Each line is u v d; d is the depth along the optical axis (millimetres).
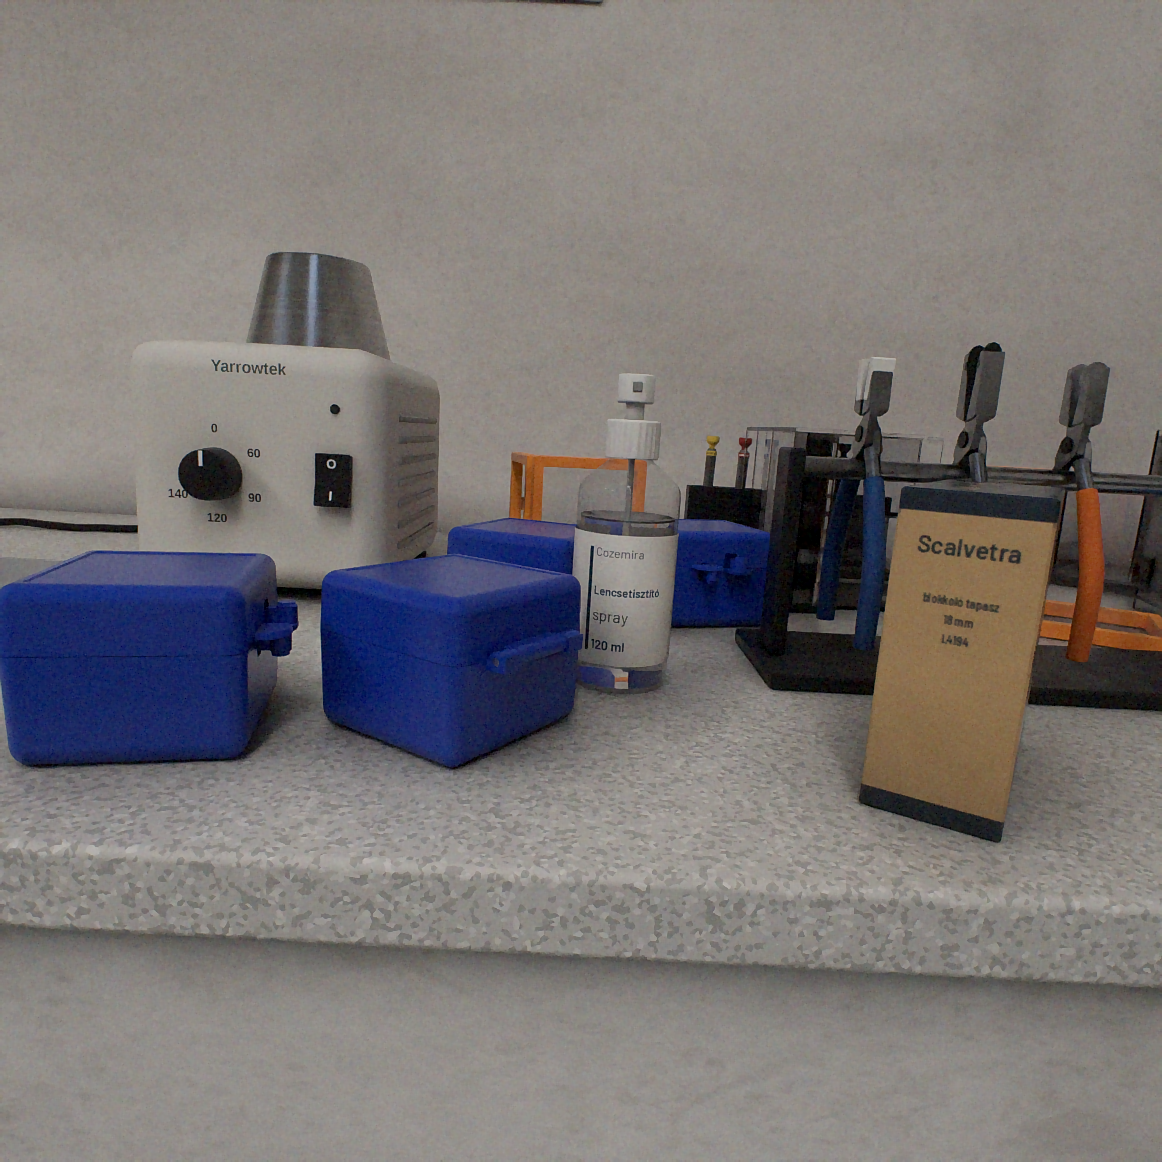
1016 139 739
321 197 752
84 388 788
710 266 762
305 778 241
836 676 352
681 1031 223
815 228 755
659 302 769
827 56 726
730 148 741
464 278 765
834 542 405
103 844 199
